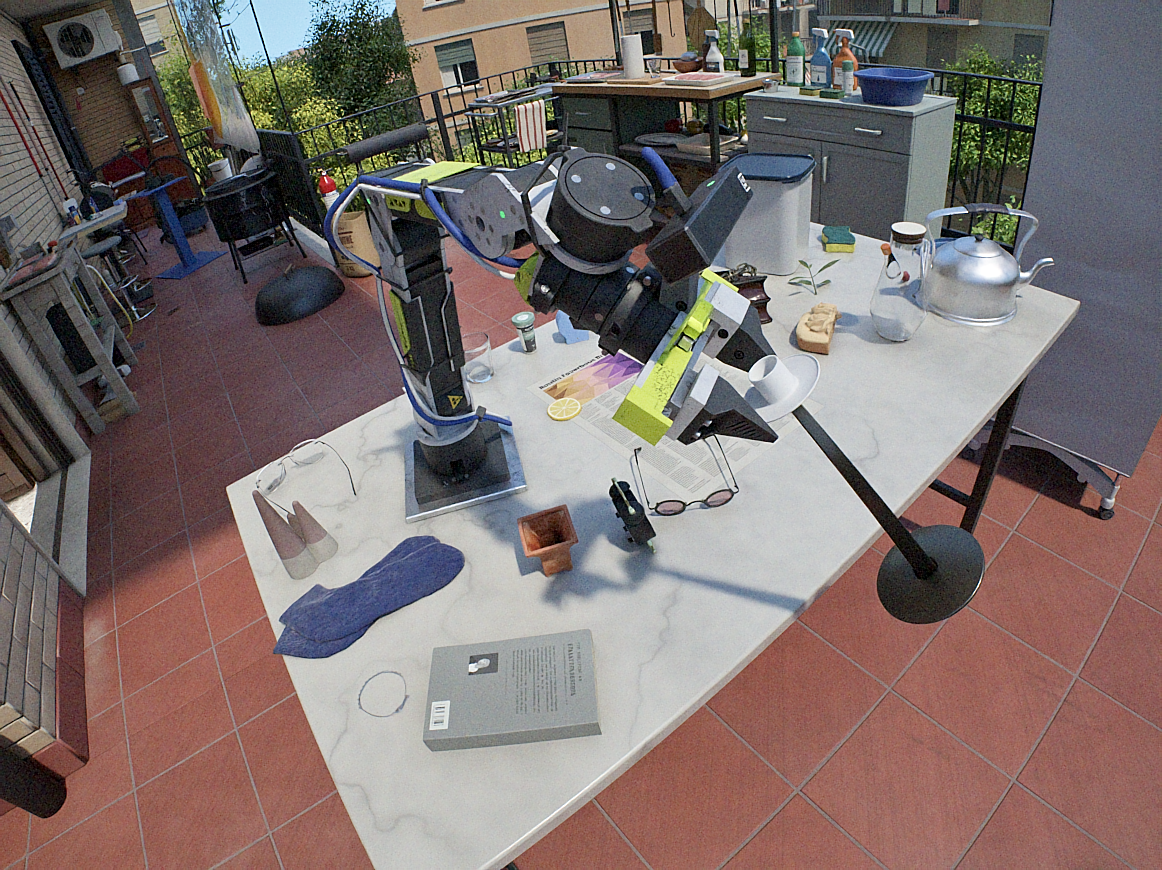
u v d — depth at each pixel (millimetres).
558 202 355
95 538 2127
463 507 866
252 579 1846
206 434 2616
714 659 623
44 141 4561
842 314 1139
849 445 849
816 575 685
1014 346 975
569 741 575
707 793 1168
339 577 794
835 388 959
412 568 771
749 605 669
